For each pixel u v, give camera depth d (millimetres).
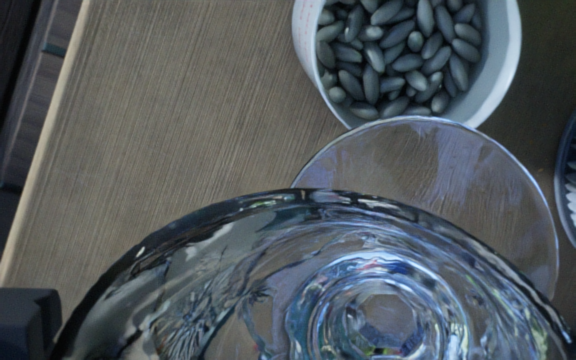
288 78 444
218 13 432
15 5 948
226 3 432
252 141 447
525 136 471
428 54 412
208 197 449
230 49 437
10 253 438
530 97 468
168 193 445
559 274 490
